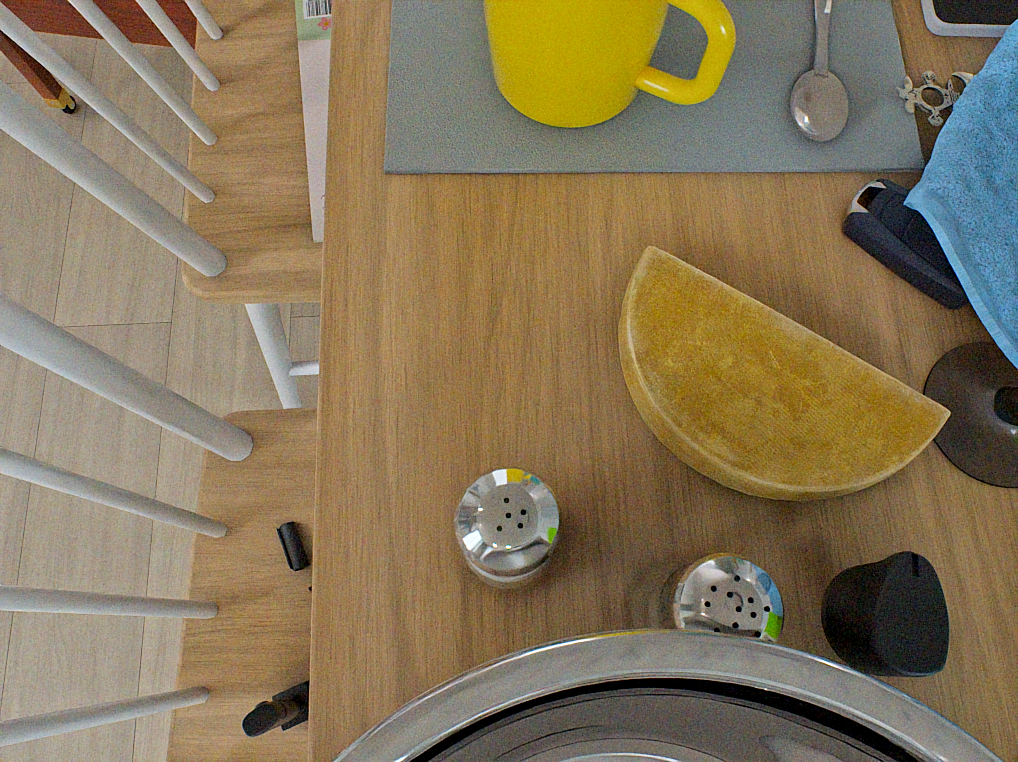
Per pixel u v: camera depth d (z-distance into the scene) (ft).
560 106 1.127
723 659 0.639
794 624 0.984
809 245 1.150
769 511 1.028
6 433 3.555
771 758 0.864
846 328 1.110
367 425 1.059
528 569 0.749
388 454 1.047
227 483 2.001
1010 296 1.072
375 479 1.036
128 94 4.134
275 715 1.512
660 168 1.176
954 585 1.001
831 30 1.259
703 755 0.912
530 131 1.193
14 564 3.375
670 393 0.985
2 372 3.646
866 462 0.952
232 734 1.818
